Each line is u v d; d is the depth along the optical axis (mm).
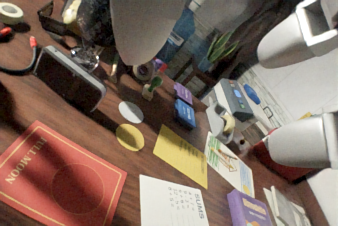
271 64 110
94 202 249
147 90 500
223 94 1090
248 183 564
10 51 315
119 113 403
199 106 715
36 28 402
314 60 1141
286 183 790
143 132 412
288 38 95
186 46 1905
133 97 475
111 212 255
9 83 277
